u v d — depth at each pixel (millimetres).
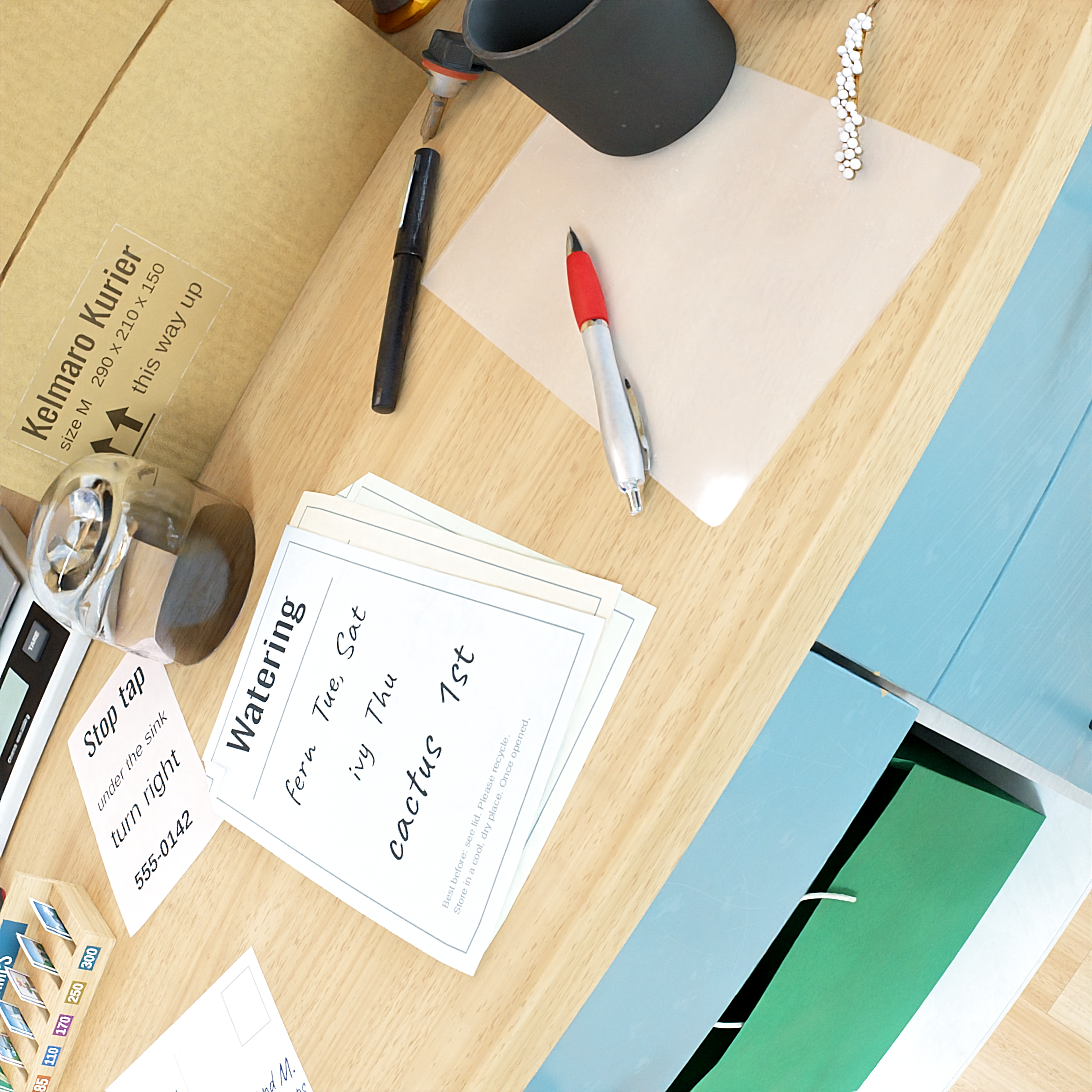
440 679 447
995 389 436
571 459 445
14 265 494
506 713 422
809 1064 892
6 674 628
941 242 375
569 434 450
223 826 504
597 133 458
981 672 533
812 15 444
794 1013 802
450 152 561
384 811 443
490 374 489
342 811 457
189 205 541
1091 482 533
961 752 1089
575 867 385
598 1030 446
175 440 587
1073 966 1022
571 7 478
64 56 455
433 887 416
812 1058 888
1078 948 1026
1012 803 928
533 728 412
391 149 596
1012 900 1006
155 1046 489
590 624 412
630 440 415
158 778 545
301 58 545
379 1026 413
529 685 420
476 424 484
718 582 388
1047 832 1008
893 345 375
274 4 523
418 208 542
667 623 395
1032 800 1028
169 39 496
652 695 389
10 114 449
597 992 432
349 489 520
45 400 531
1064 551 543
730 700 375
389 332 519
